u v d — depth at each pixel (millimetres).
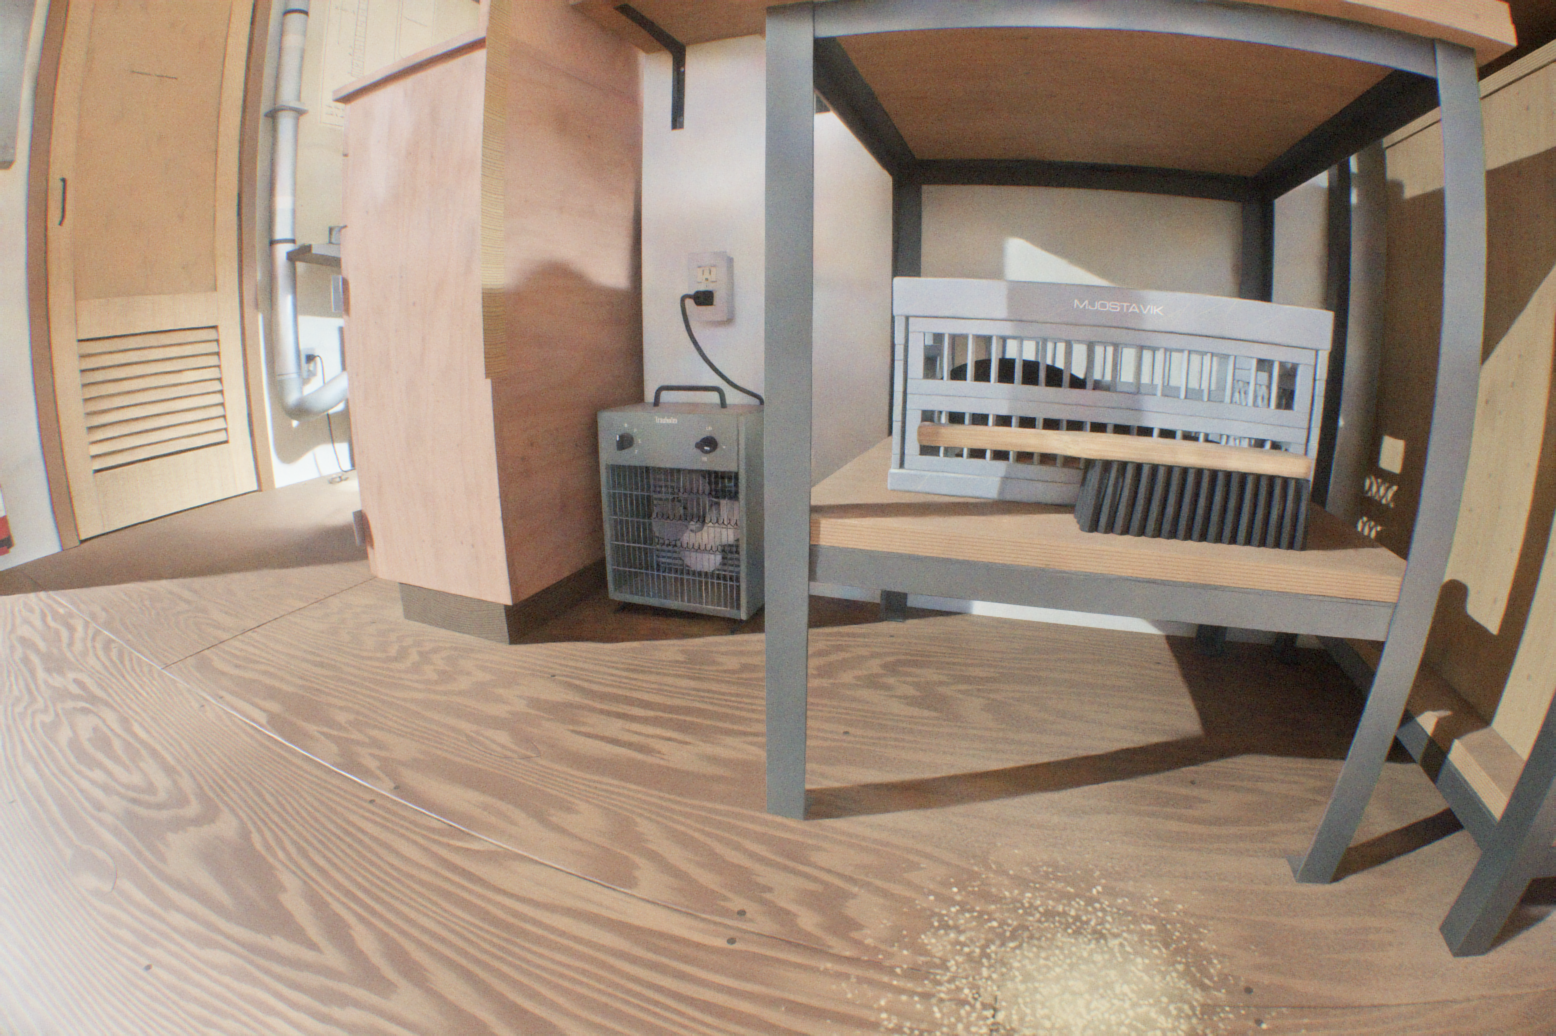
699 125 1048
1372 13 285
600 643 1007
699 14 888
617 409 1051
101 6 1069
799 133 463
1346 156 505
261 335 1996
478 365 869
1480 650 478
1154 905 486
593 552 1152
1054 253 932
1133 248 890
